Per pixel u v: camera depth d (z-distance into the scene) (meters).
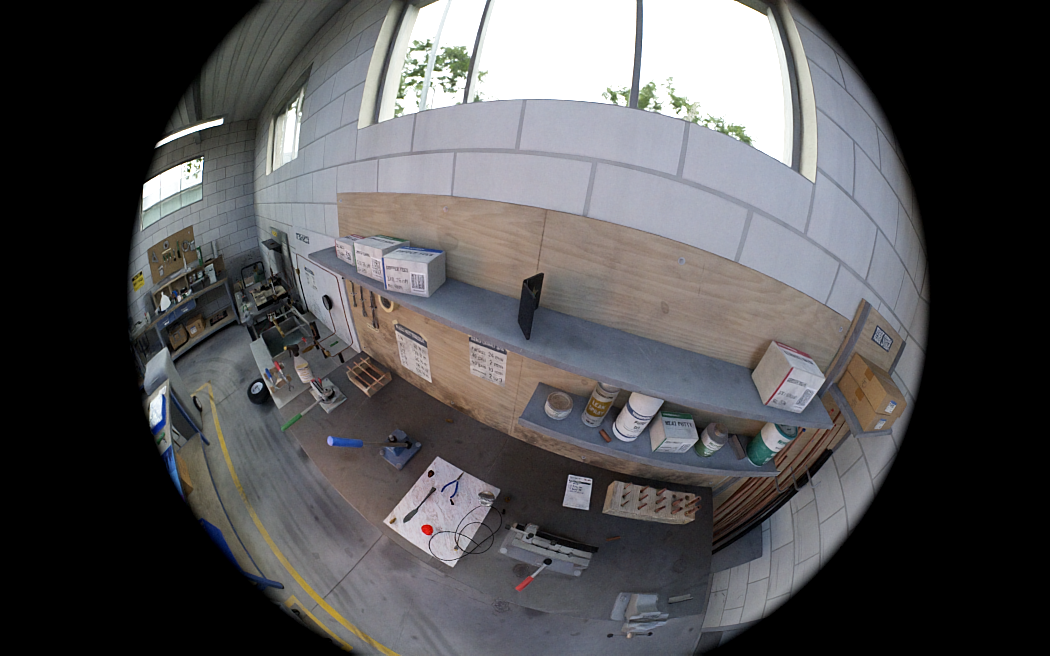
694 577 0.292
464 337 0.824
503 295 0.687
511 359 0.778
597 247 0.543
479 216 0.627
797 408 0.297
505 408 0.899
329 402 0.830
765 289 0.403
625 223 0.518
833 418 0.320
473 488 0.714
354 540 0.703
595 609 0.272
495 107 0.511
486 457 0.855
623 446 0.558
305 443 0.626
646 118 0.402
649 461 0.508
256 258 2.380
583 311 0.618
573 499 0.712
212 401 0.792
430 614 0.391
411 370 1.076
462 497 0.670
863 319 0.208
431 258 0.602
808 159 0.256
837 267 0.277
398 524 0.501
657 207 0.475
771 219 0.360
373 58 0.546
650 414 0.510
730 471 0.420
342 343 1.336
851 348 0.247
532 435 0.911
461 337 0.831
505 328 0.539
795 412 0.302
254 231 2.261
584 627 0.380
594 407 0.590
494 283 0.690
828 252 0.287
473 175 0.610
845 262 0.254
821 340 0.339
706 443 0.489
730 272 0.434
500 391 0.866
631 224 0.513
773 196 0.337
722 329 0.484
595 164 0.492
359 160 0.754
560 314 0.632
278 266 1.784
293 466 0.948
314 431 0.700
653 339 0.570
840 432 0.290
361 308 1.072
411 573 0.646
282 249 1.523
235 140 1.168
